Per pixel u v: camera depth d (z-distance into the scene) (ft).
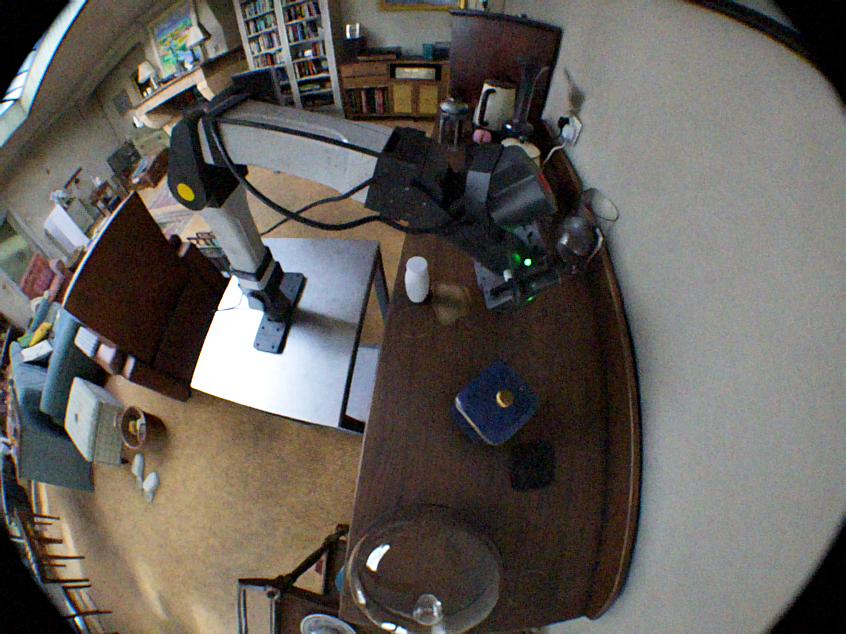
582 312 1.770
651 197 1.245
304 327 1.770
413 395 1.504
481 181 0.670
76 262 5.196
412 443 1.376
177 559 2.301
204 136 0.515
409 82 7.371
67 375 2.464
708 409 0.726
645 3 0.533
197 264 3.960
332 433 3.974
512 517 1.165
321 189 6.848
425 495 1.239
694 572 0.364
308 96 8.729
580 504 1.165
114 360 2.366
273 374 1.605
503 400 1.014
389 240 5.869
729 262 0.677
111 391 3.793
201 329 4.258
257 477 3.508
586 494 1.191
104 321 1.937
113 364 2.339
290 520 3.215
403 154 0.608
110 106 5.490
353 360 1.756
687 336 0.957
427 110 8.373
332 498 3.467
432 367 1.584
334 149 0.611
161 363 3.213
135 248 2.366
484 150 0.685
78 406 2.278
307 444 3.862
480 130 2.712
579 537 1.061
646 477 1.006
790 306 0.333
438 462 1.327
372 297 5.171
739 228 0.592
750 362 0.530
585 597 0.830
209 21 3.641
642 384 1.275
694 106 0.659
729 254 0.674
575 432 1.380
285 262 2.042
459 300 1.798
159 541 2.380
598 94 1.645
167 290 3.317
